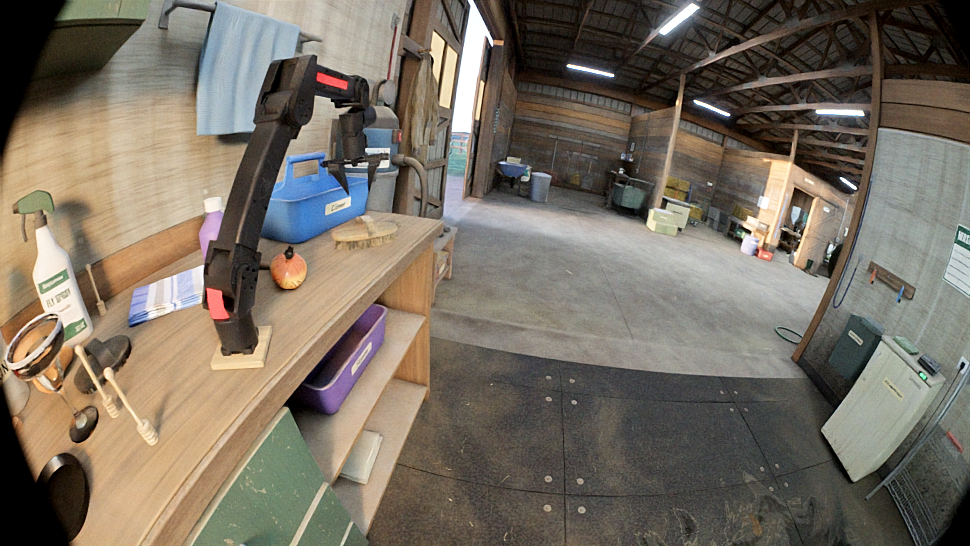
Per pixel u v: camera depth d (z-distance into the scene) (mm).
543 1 5213
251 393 277
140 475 108
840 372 1258
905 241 865
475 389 1507
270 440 297
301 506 346
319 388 599
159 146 373
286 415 339
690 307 2780
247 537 203
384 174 1151
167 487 121
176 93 367
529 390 1552
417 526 802
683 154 8666
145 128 314
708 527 791
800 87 4360
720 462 1108
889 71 981
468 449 1164
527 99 8653
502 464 1116
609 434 1311
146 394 191
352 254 694
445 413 1329
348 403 716
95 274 236
